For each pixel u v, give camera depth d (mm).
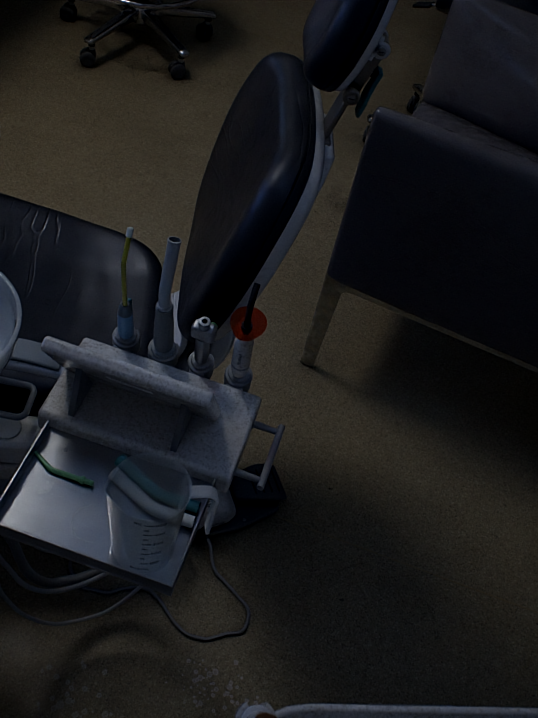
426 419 2181
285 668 1691
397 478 2044
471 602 1859
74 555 1018
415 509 1994
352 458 2060
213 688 1641
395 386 2238
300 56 3278
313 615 1775
